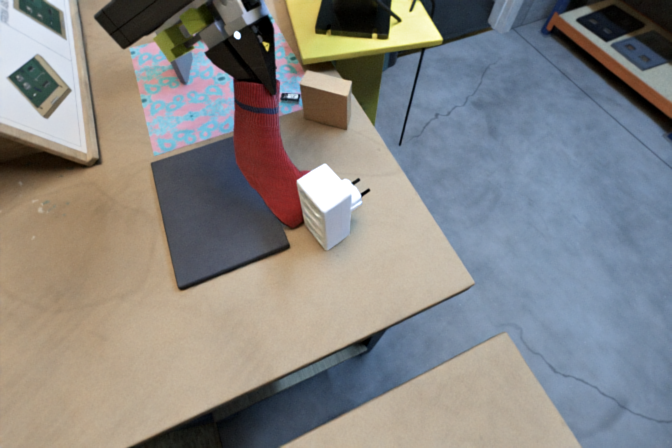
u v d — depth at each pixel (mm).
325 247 410
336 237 403
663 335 1234
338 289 397
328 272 407
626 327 1247
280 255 417
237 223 425
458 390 346
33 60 493
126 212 445
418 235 431
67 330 374
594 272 1349
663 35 1867
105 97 547
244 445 1070
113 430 329
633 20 1910
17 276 403
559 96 1828
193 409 337
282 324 378
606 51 1807
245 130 354
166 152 493
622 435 1087
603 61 1824
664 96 1642
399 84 1867
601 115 1761
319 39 564
